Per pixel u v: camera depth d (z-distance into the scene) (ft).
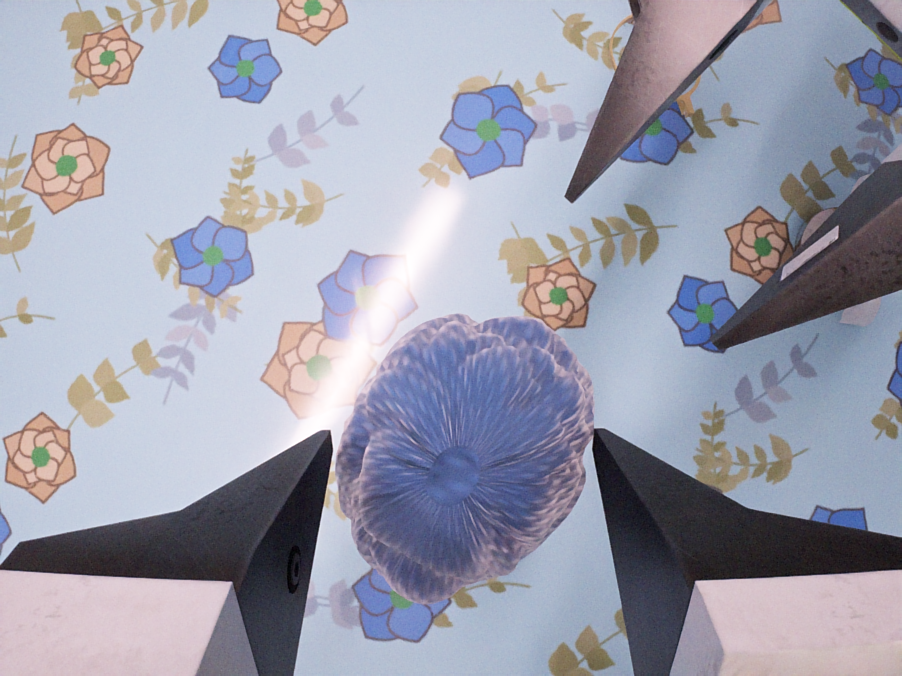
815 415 0.955
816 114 1.010
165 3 0.993
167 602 0.244
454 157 0.979
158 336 0.934
